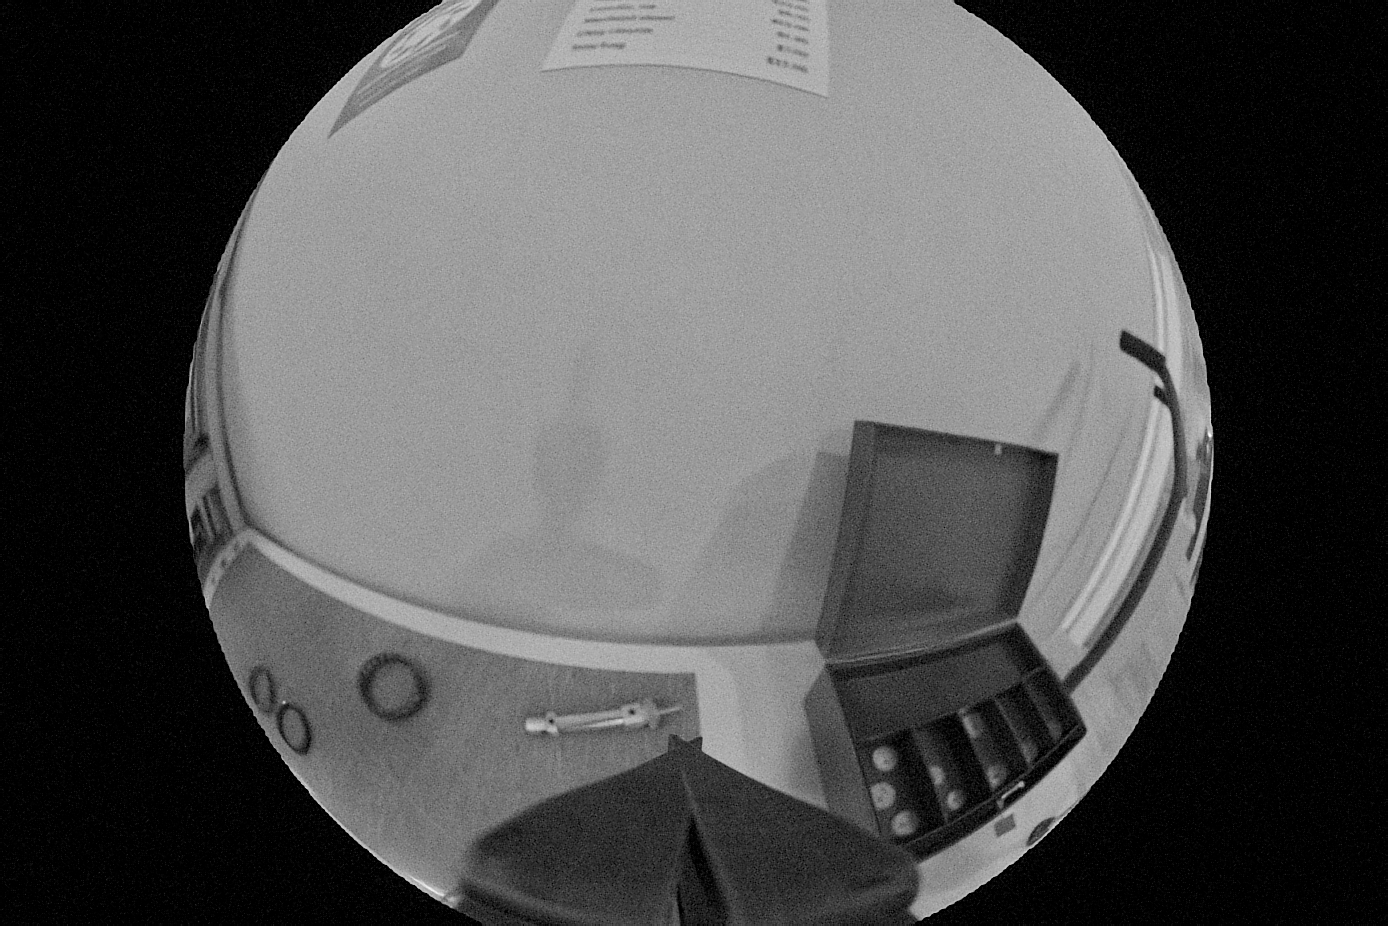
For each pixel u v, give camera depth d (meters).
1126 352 0.172
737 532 0.283
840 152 0.174
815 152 0.174
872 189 0.185
